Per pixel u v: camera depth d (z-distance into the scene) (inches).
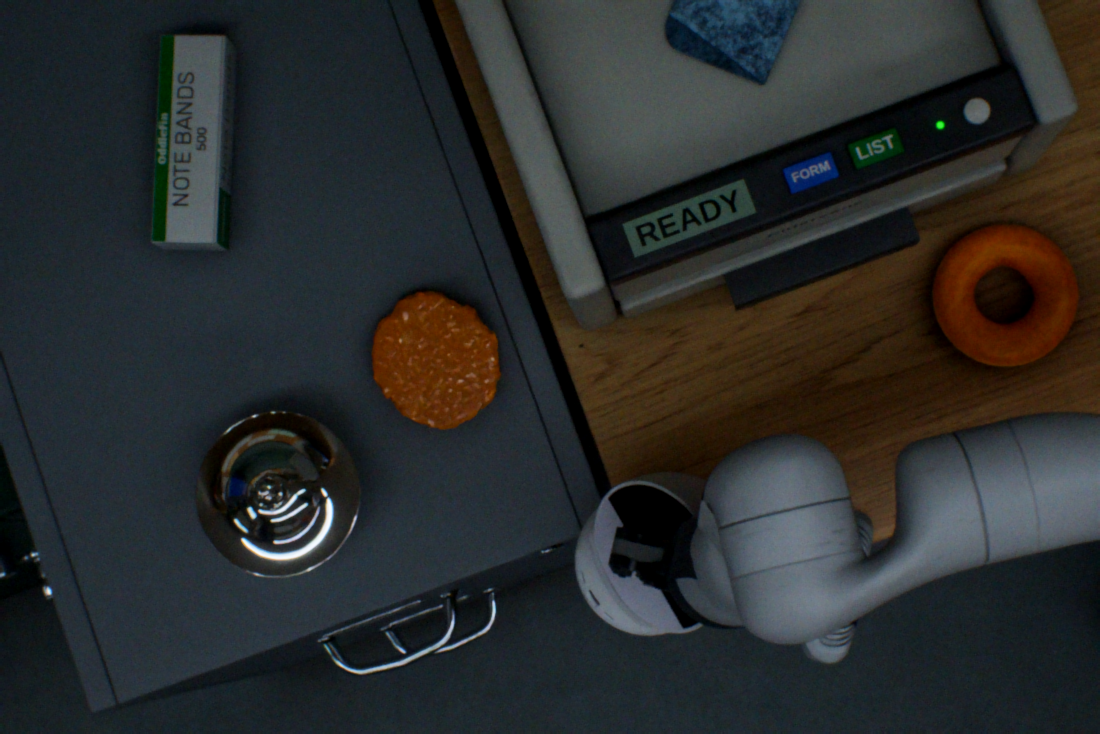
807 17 55.41
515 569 70.49
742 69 55.29
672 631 55.57
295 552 59.46
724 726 88.64
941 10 55.17
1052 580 88.23
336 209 63.10
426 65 63.33
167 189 61.92
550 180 54.29
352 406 62.47
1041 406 60.57
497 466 61.97
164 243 61.91
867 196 56.15
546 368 62.15
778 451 41.12
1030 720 87.73
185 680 62.14
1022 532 40.83
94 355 63.21
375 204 63.02
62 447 63.00
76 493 62.83
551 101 55.70
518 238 74.09
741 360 61.35
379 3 63.63
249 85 63.68
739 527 41.18
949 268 59.92
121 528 62.62
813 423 61.01
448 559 61.80
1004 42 54.11
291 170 63.32
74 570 62.61
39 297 63.51
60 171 63.85
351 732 89.78
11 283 63.62
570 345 61.77
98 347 63.22
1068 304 59.60
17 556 79.02
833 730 88.29
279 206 63.24
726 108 55.33
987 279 61.05
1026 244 59.78
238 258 63.17
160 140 62.08
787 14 55.29
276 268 63.05
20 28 64.40
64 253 63.59
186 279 63.23
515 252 65.94
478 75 62.78
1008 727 87.77
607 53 55.72
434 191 62.93
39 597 91.37
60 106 64.06
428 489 62.05
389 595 61.83
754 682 88.73
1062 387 60.58
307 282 62.94
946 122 53.80
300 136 63.40
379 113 63.29
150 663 62.16
